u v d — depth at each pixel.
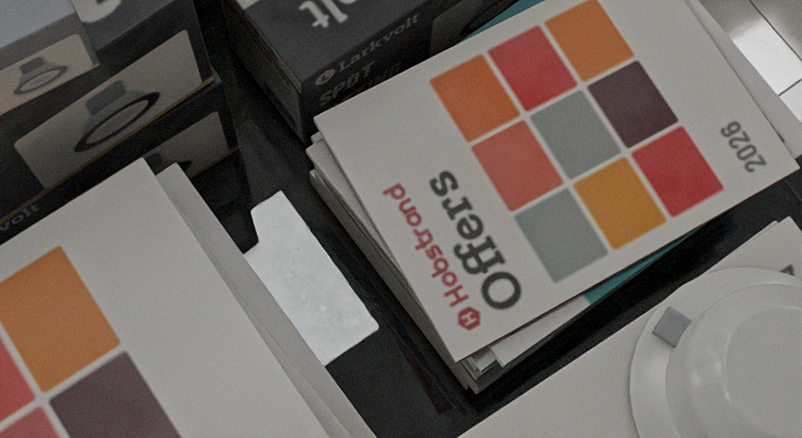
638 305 0.716
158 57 0.580
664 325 0.588
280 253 0.721
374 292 0.715
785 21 1.916
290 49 0.647
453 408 0.695
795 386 0.543
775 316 0.553
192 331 0.547
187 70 0.611
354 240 0.712
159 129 0.642
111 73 0.563
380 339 0.707
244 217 0.728
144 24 0.547
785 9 1.923
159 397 0.537
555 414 0.590
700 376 0.551
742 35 1.907
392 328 0.709
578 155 0.644
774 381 0.544
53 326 0.546
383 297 0.714
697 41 0.666
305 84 0.645
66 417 0.534
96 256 0.557
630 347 0.601
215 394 0.538
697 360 0.555
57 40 0.501
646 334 0.597
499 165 0.642
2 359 0.541
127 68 0.569
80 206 0.564
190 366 0.542
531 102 0.653
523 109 0.652
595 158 0.644
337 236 0.725
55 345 0.544
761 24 1.913
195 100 0.639
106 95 0.577
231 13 0.684
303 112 0.678
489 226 0.631
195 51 0.600
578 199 0.637
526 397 0.592
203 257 0.557
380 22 0.652
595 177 0.641
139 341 0.545
